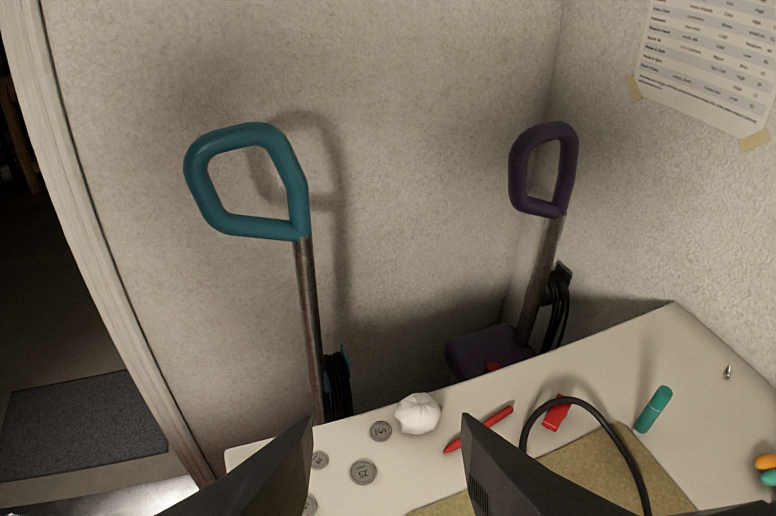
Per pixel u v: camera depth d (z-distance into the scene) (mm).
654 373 468
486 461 93
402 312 929
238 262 709
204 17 489
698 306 545
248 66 546
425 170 750
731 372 464
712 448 379
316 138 643
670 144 543
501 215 881
